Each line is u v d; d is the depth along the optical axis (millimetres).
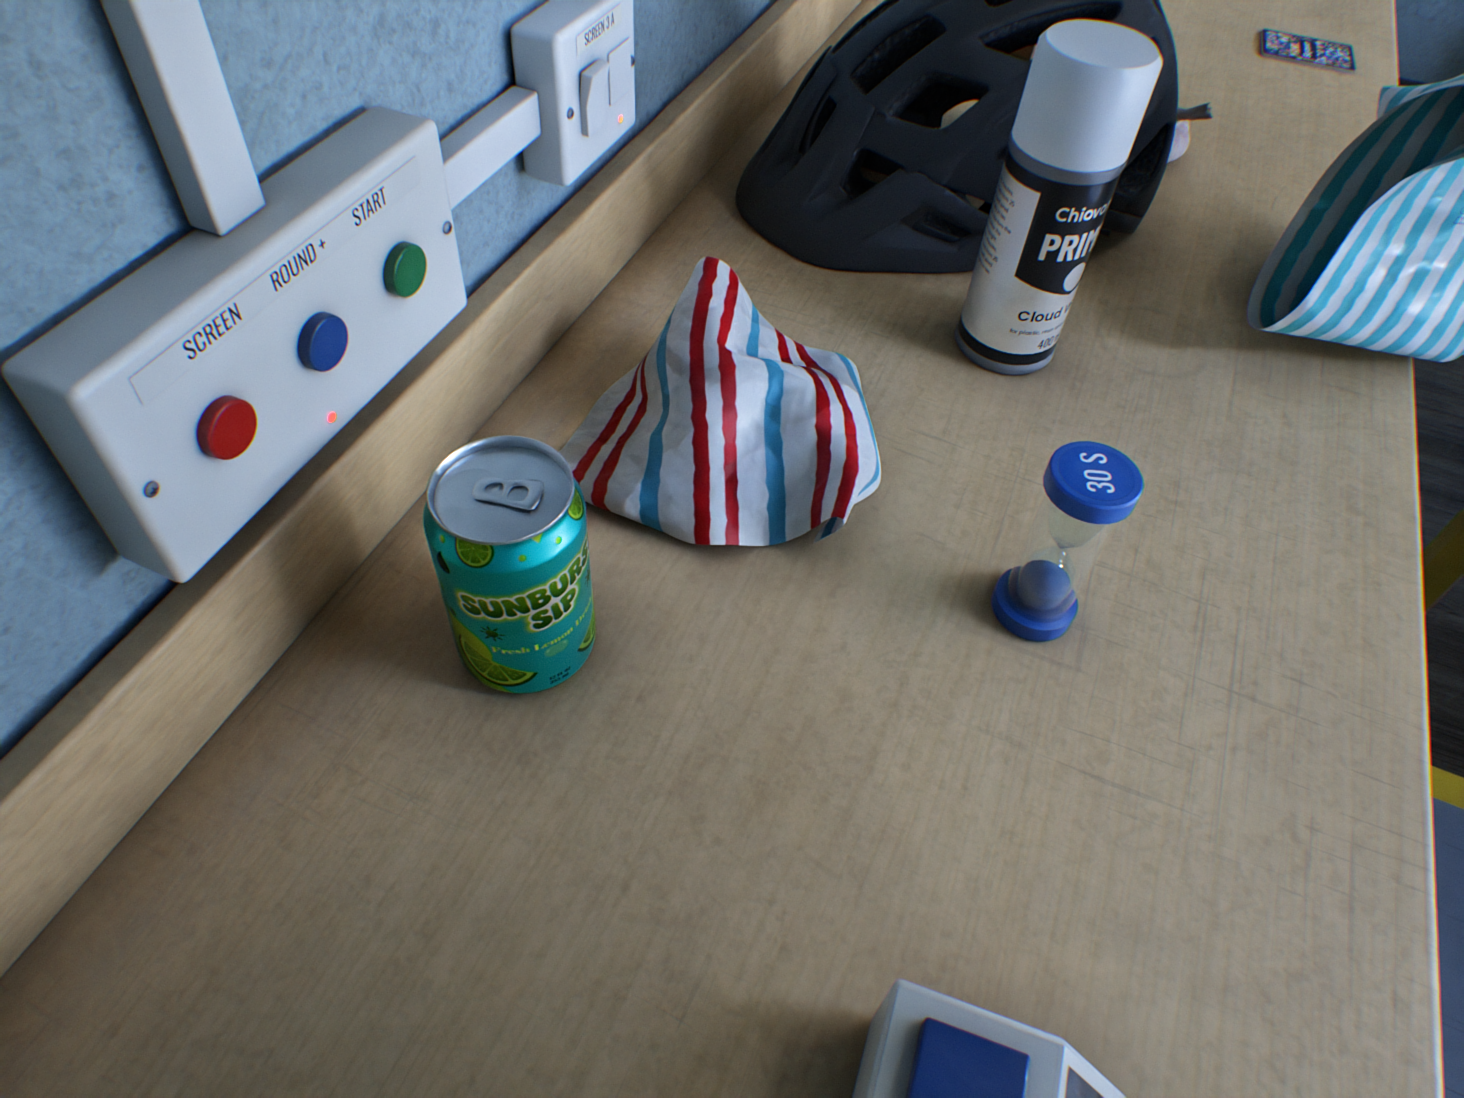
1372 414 636
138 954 386
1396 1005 398
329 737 452
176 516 363
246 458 387
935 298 692
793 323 666
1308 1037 388
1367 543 562
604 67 535
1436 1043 389
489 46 504
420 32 452
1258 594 534
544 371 622
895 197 676
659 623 502
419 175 427
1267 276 637
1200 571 542
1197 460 600
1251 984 400
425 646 486
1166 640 511
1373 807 455
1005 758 462
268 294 368
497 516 399
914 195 673
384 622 494
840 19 971
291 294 380
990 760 461
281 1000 378
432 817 430
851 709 476
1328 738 478
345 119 427
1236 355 668
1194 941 411
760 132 831
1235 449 608
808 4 867
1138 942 410
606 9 532
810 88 687
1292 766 467
